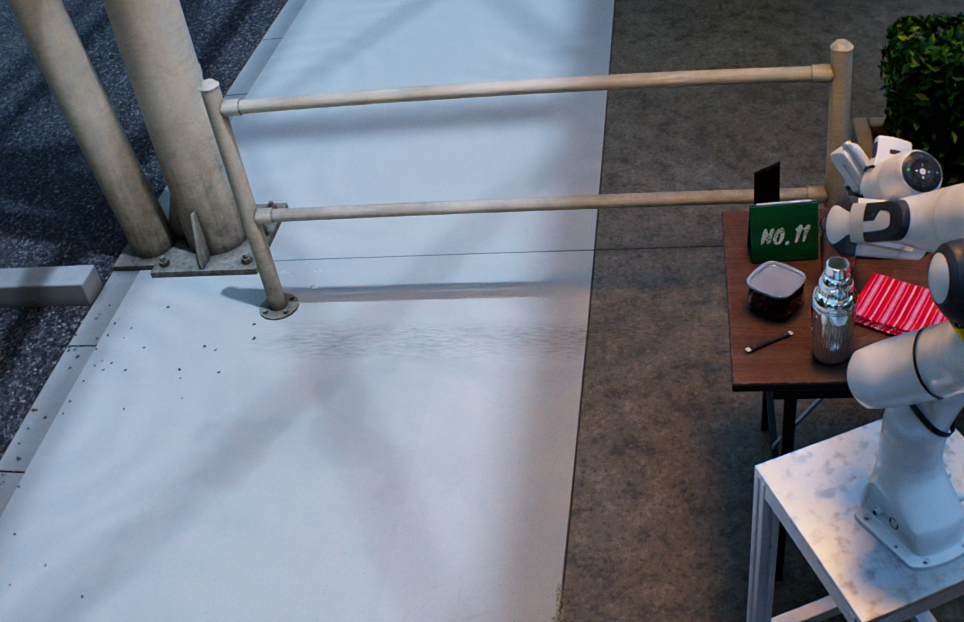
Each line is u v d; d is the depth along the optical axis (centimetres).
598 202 323.2
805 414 255.2
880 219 159.1
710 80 292.1
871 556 178.2
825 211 252.1
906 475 174.1
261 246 351.9
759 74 289.1
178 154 370.7
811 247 237.6
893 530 179.2
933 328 153.3
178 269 394.2
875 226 160.6
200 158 373.9
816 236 236.4
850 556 179.0
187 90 359.5
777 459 198.7
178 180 377.9
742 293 233.4
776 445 263.0
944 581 171.6
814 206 233.5
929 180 166.6
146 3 336.7
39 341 377.8
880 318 218.5
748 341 221.3
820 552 180.8
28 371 365.0
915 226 152.5
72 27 355.2
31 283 389.0
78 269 391.3
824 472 194.4
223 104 320.0
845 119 292.5
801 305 227.5
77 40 357.4
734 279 237.5
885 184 173.0
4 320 391.2
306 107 316.3
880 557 177.7
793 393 213.6
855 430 201.1
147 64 348.9
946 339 145.0
